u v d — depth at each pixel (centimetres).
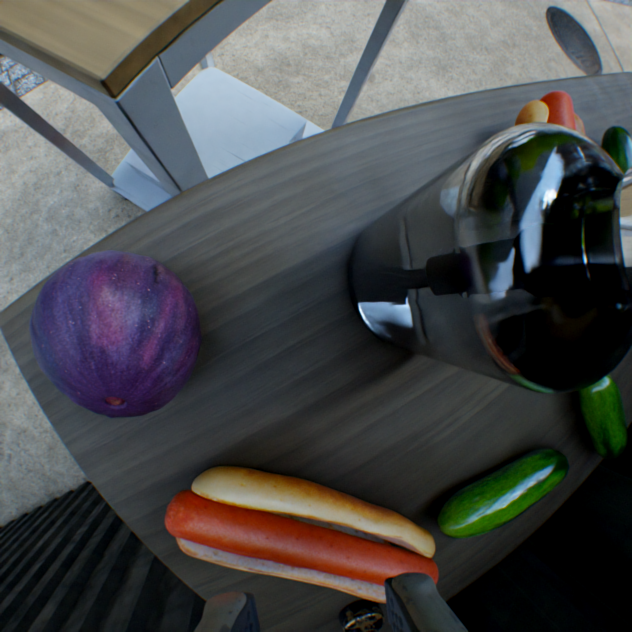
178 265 11.4
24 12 7.1
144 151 16.1
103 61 8.5
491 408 15.3
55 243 85.3
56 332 5.9
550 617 11.6
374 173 13.1
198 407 11.9
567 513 18.0
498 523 12.3
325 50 104.1
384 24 43.2
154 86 11.7
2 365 81.2
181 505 8.7
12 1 6.9
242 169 11.8
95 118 85.2
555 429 16.9
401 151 13.4
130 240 10.9
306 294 12.7
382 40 47.1
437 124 13.8
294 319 12.6
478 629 14.1
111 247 10.7
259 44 97.7
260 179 12.0
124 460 11.1
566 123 11.3
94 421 10.8
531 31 132.2
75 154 56.1
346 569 9.9
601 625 9.7
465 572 16.1
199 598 25.3
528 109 11.9
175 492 11.7
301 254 12.6
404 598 5.5
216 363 12.0
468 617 15.3
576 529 16.7
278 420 12.7
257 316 12.3
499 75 125.5
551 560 16.0
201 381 11.9
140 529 11.3
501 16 126.1
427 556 10.8
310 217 12.6
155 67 10.8
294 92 102.6
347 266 13.0
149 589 28.8
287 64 101.0
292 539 9.8
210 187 11.6
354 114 108.5
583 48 145.8
